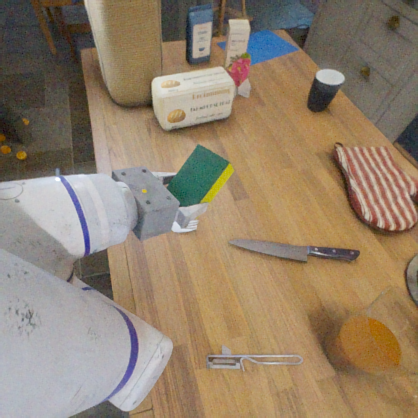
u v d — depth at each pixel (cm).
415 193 67.2
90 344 14.8
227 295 54.7
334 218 65.4
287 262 58.9
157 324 51.5
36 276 12.0
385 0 180.8
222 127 82.4
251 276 57.0
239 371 47.5
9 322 8.9
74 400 14.6
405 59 174.7
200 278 56.5
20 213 24.0
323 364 48.4
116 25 66.5
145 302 53.6
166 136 79.7
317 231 63.3
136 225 35.0
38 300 10.9
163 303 53.6
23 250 24.6
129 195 32.4
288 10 349.5
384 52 187.1
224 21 332.5
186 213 36.2
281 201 67.8
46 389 11.3
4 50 283.4
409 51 171.9
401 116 183.6
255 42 110.3
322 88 80.2
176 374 47.1
